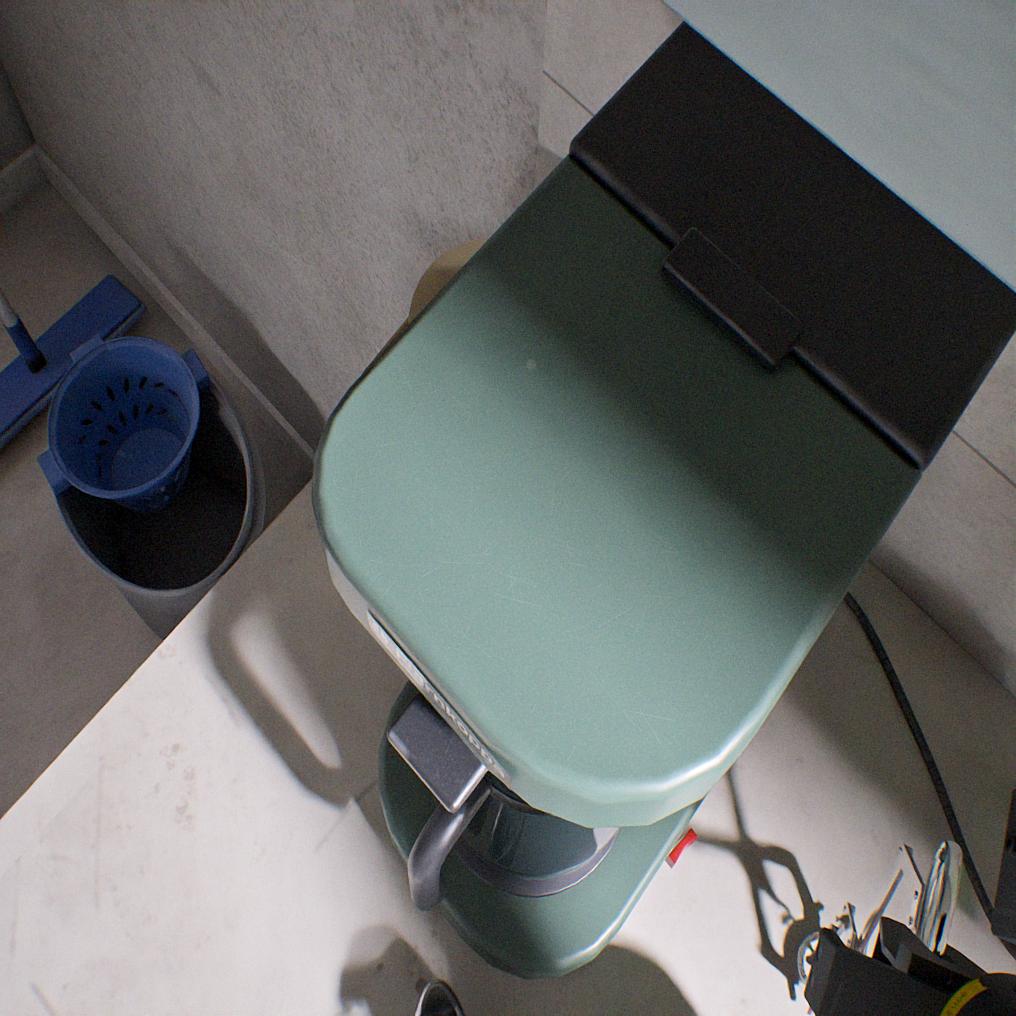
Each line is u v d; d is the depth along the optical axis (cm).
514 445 38.8
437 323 40.7
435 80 83.9
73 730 159.9
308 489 76.0
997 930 37.2
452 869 62.5
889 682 72.5
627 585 36.9
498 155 83.3
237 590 72.8
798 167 44.0
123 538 171.7
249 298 152.1
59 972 63.1
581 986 64.2
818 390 40.3
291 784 68.0
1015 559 64.8
